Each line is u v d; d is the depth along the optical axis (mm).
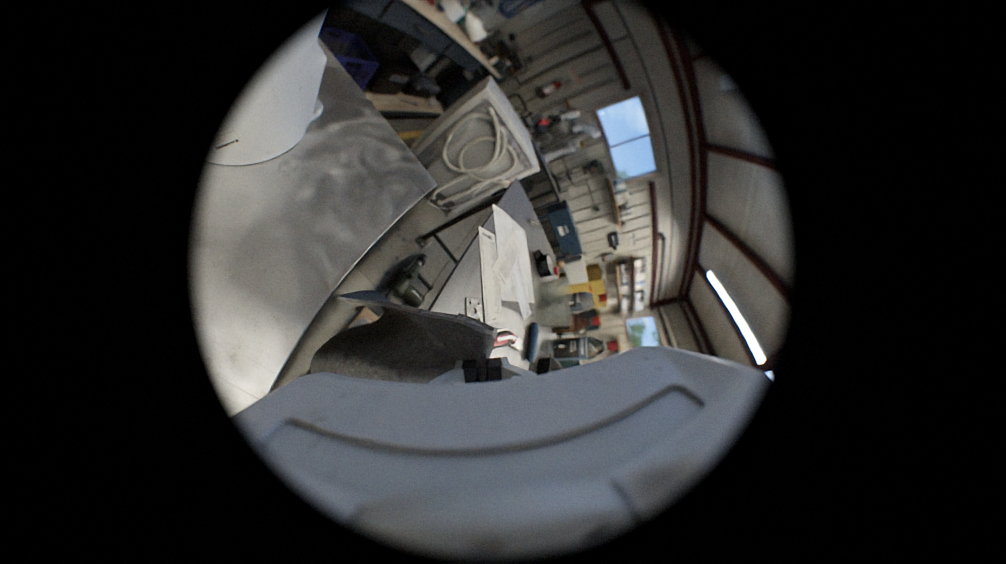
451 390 61
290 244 104
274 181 91
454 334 128
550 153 2008
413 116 1343
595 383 54
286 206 102
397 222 1055
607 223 2542
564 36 1049
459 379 92
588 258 3105
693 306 2494
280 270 94
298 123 92
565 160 2154
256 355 61
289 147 98
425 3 277
